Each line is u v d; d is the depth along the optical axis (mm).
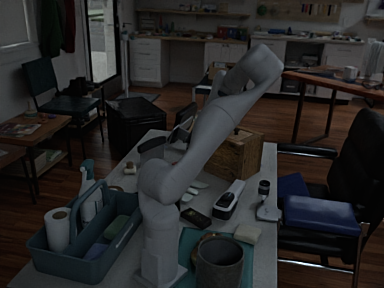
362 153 1522
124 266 1017
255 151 1490
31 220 2411
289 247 1597
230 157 1436
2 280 1918
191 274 995
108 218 1173
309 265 1557
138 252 1072
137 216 1139
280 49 4986
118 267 1012
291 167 3270
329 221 1176
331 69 3540
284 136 3966
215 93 1267
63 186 2830
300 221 1166
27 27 3347
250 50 948
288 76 3388
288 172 3177
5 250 2133
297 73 3415
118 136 3391
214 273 837
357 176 1526
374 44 3137
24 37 3315
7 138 2525
